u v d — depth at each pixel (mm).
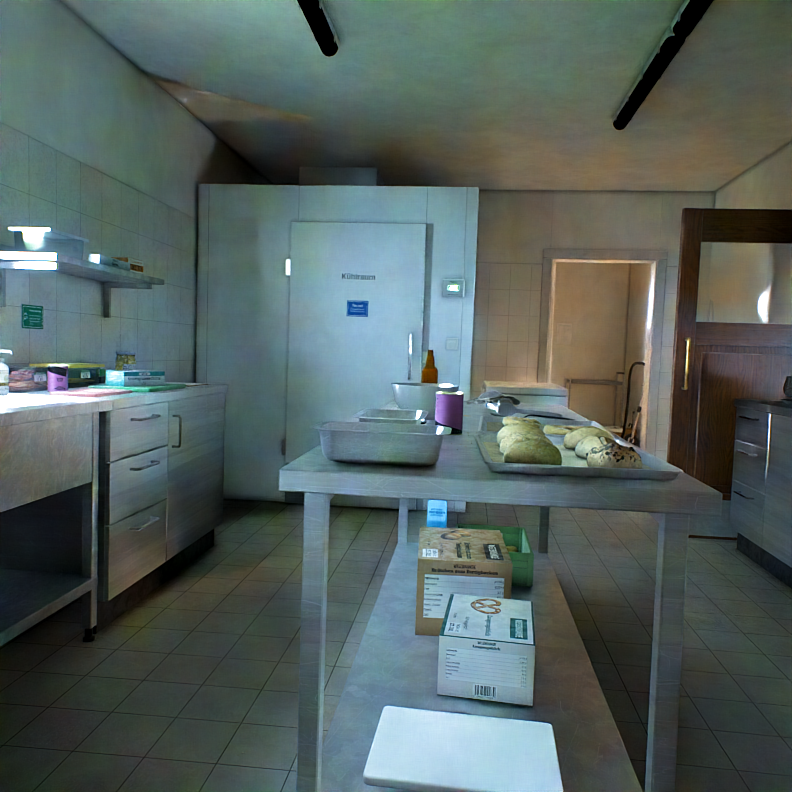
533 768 1429
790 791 1813
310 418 4800
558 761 1462
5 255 2782
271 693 2209
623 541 4192
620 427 8958
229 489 4963
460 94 4208
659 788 1197
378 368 4731
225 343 4903
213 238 4867
